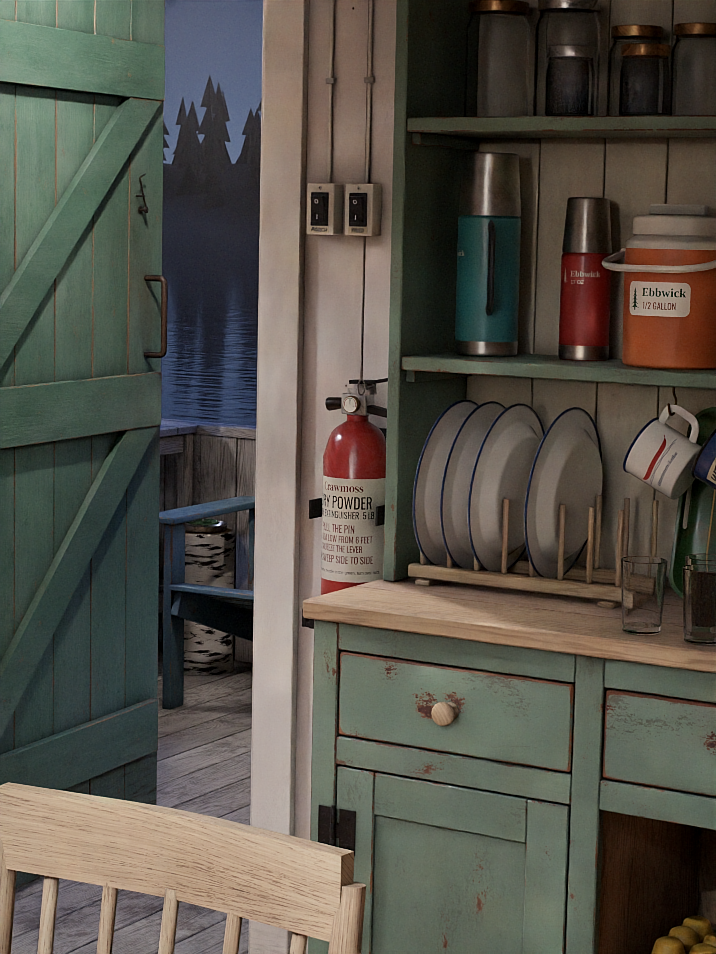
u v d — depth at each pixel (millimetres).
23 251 4164
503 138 3094
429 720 2791
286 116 3278
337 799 2878
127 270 4523
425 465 2951
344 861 1715
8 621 4208
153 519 4697
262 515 3371
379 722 2832
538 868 2726
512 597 2916
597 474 2990
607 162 3013
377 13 3196
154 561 4714
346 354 3281
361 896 1718
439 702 2752
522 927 2755
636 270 2785
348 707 2855
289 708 3378
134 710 4642
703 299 2811
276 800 3408
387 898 2859
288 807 3397
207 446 6627
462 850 2791
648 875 2873
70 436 4330
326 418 3311
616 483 3052
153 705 4716
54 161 4240
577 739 2680
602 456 3060
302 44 3251
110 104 4414
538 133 2916
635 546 3046
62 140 4261
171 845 1820
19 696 4231
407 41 2931
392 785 2830
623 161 3000
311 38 3261
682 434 2828
